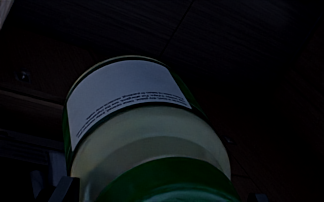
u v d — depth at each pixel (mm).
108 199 177
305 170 1580
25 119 1097
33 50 1246
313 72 1813
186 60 1688
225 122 1564
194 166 181
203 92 1714
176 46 1636
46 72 1176
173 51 1643
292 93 1868
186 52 1668
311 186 1478
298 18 1796
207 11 1607
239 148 1430
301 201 1330
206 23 1633
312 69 1820
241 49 1765
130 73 240
